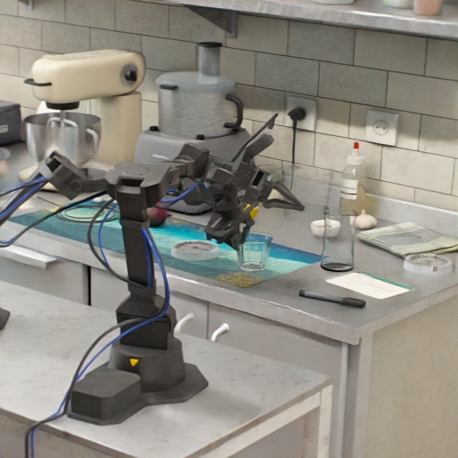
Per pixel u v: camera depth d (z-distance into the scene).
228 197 2.646
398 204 3.186
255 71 3.394
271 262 2.865
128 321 2.222
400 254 2.915
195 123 3.199
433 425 2.889
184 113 3.193
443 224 3.117
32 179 2.532
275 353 2.649
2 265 3.145
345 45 3.193
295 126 3.304
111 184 2.161
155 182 2.127
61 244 2.977
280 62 3.332
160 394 2.276
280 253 2.930
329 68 3.240
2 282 2.857
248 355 2.484
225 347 2.521
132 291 2.252
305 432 2.421
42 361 2.428
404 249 2.928
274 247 2.973
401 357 2.705
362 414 2.599
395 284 2.740
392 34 3.101
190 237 3.030
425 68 3.065
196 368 2.394
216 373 2.395
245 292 2.668
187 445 2.103
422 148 3.123
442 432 2.930
